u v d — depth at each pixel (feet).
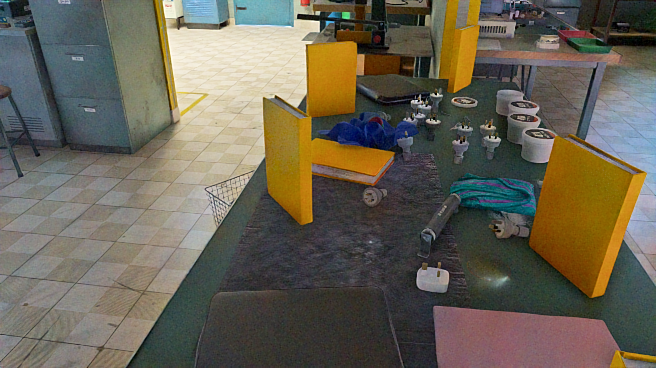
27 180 9.179
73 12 8.984
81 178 9.271
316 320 2.101
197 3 22.744
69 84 9.701
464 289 2.474
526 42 8.152
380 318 2.115
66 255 7.074
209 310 2.163
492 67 13.630
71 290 6.388
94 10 8.905
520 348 2.045
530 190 3.211
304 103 5.158
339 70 4.633
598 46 7.431
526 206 3.118
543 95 14.274
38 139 10.541
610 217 2.241
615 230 2.238
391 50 7.516
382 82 5.480
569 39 7.908
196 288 2.474
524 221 3.076
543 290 2.482
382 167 3.548
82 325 5.824
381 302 2.209
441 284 2.416
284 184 3.061
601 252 2.320
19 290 6.380
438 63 6.692
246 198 3.313
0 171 9.512
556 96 14.196
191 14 23.038
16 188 8.892
